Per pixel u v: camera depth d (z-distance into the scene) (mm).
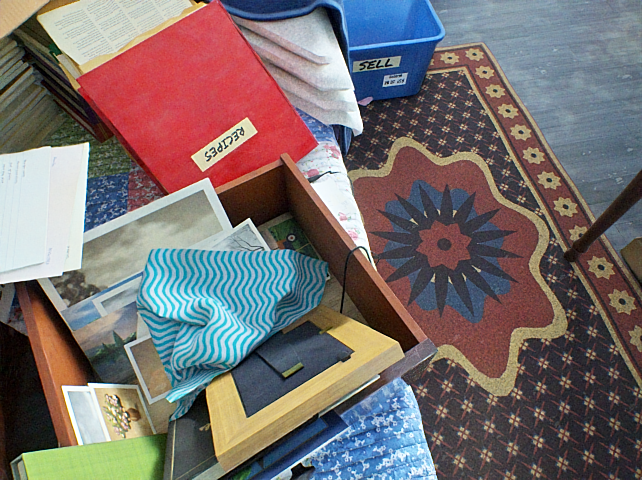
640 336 1250
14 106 790
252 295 645
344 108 872
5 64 747
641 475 1071
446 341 1243
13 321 687
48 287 575
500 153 1604
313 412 412
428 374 1196
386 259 1379
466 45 1924
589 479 1067
